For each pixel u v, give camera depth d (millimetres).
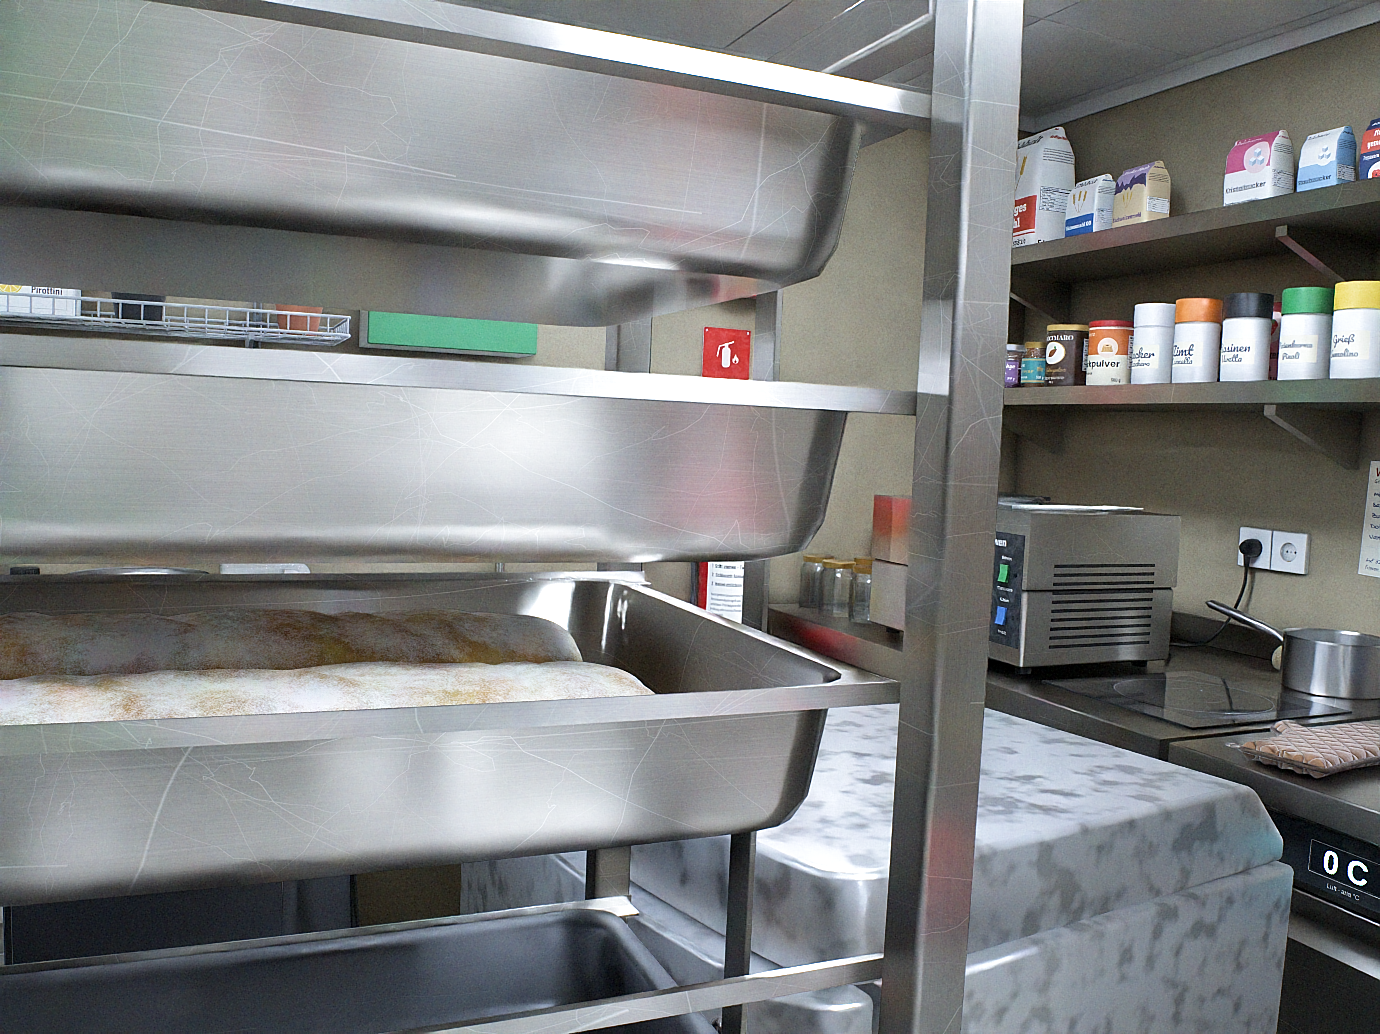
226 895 1014
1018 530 1978
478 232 383
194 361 324
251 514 355
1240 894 1095
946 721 410
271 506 357
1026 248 2525
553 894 1106
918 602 417
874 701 426
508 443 383
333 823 372
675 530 415
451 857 394
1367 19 2065
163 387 338
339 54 350
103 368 315
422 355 2366
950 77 402
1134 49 2411
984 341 403
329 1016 661
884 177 2775
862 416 2803
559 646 594
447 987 689
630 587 688
